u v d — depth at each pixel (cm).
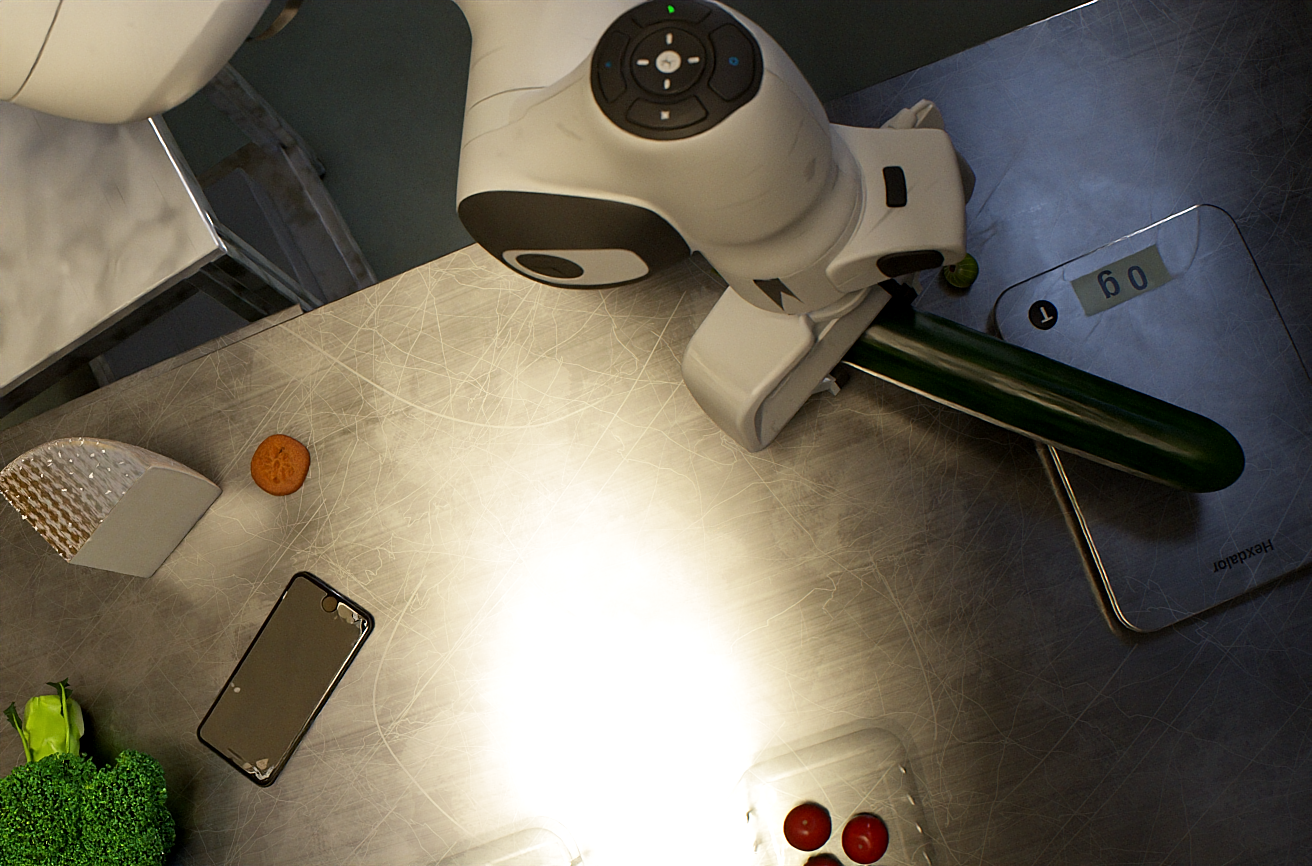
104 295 108.6
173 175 106.5
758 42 51.7
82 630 104.6
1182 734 69.1
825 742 79.7
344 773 94.5
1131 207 71.7
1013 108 75.4
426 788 91.7
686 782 83.7
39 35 53.8
